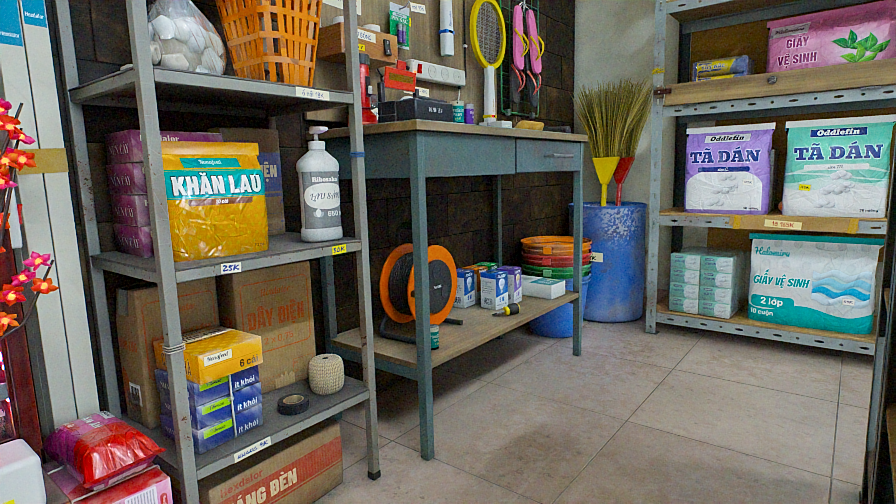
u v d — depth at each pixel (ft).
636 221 7.317
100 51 3.215
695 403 4.903
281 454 3.318
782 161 6.824
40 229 2.798
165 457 2.859
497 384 5.463
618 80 8.012
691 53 7.326
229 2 3.207
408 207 5.532
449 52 5.490
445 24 5.438
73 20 3.096
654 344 6.556
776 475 3.740
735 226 6.176
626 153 7.797
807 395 5.007
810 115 6.574
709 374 5.572
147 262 2.817
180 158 2.853
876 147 5.408
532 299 5.848
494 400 5.085
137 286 3.207
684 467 3.870
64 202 2.882
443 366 6.010
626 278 7.370
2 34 2.617
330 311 4.602
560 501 3.514
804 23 6.168
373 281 5.198
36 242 2.787
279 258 3.050
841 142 5.590
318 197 3.410
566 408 4.874
